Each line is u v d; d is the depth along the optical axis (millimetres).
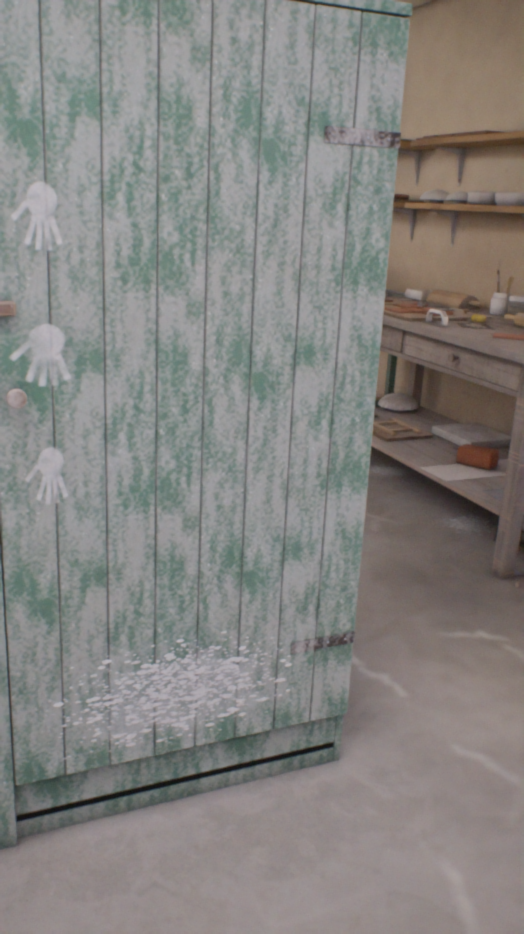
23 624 1555
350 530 1785
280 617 1785
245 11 1377
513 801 1894
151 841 1726
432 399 4554
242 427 1609
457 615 2753
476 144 3875
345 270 1592
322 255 1564
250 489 1658
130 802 1802
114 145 1360
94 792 1757
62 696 1644
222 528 1660
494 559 3065
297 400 1638
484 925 1561
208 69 1382
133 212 1405
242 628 1753
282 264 1538
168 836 1742
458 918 1574
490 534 3461
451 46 4158
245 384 1583
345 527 1778
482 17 3927
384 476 4145
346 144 1516
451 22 4143
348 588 1831
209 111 1405
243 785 1904
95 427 1493
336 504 1750
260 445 1636
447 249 4321
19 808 1697
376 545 3293
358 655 2479
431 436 3929
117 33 1311
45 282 1384
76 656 1620
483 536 3436
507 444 3851
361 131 1517
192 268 1474
